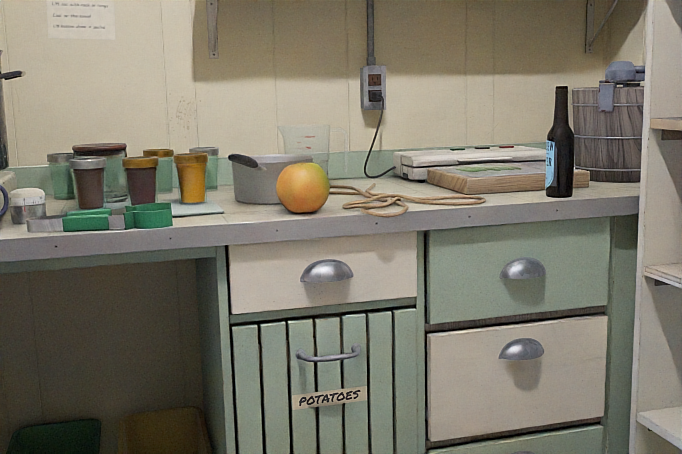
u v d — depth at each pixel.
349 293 1.494
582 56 2.176
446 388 1.583
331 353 1.506
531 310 1.606
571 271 1.616
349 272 1.477
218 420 1.623
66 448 1.847
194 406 1.917
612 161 1.809
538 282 1.599
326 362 1.507
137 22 1.854
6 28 1.782
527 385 1.632
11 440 1.754
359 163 2.024
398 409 1.564
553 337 1.630
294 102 1.984
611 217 1.641
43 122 1.835
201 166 1.572
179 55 1.891
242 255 1.427
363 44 2.007
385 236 1.495
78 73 1.838
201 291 1.833
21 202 1.432
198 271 1.882
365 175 2.033
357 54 2.007
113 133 1.880
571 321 1.635
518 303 1.595
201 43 1.900
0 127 1.520
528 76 2.143
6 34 1.784
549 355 1.634
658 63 1.536
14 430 1.931
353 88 2.018
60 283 1.903
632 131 1.783
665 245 1.609
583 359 1.658
